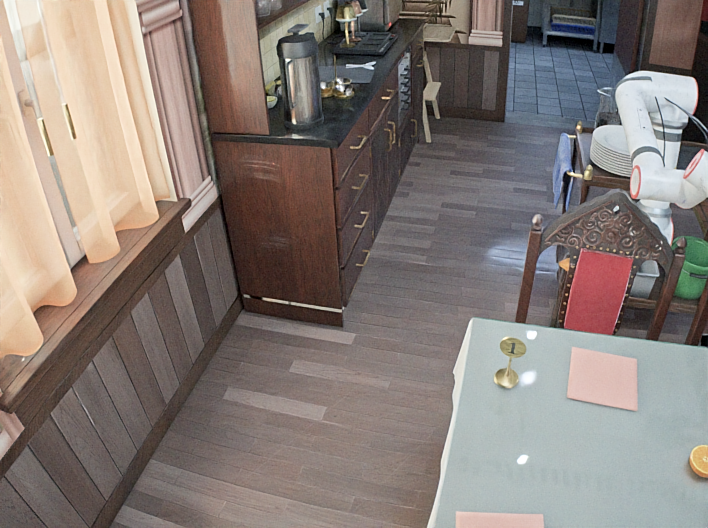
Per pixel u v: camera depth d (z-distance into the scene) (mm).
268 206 2213
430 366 2271
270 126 2087
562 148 2106
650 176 1159
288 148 2029
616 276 1416
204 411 2142
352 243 2384
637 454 1030
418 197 3369
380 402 2138
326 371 2286
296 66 1902
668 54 3526
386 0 3047
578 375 1212
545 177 3503
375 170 2621
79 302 1532
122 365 1756
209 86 1965
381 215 2883
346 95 2150
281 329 2505
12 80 1297
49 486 1432
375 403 2134
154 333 1927
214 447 2000
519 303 1576
